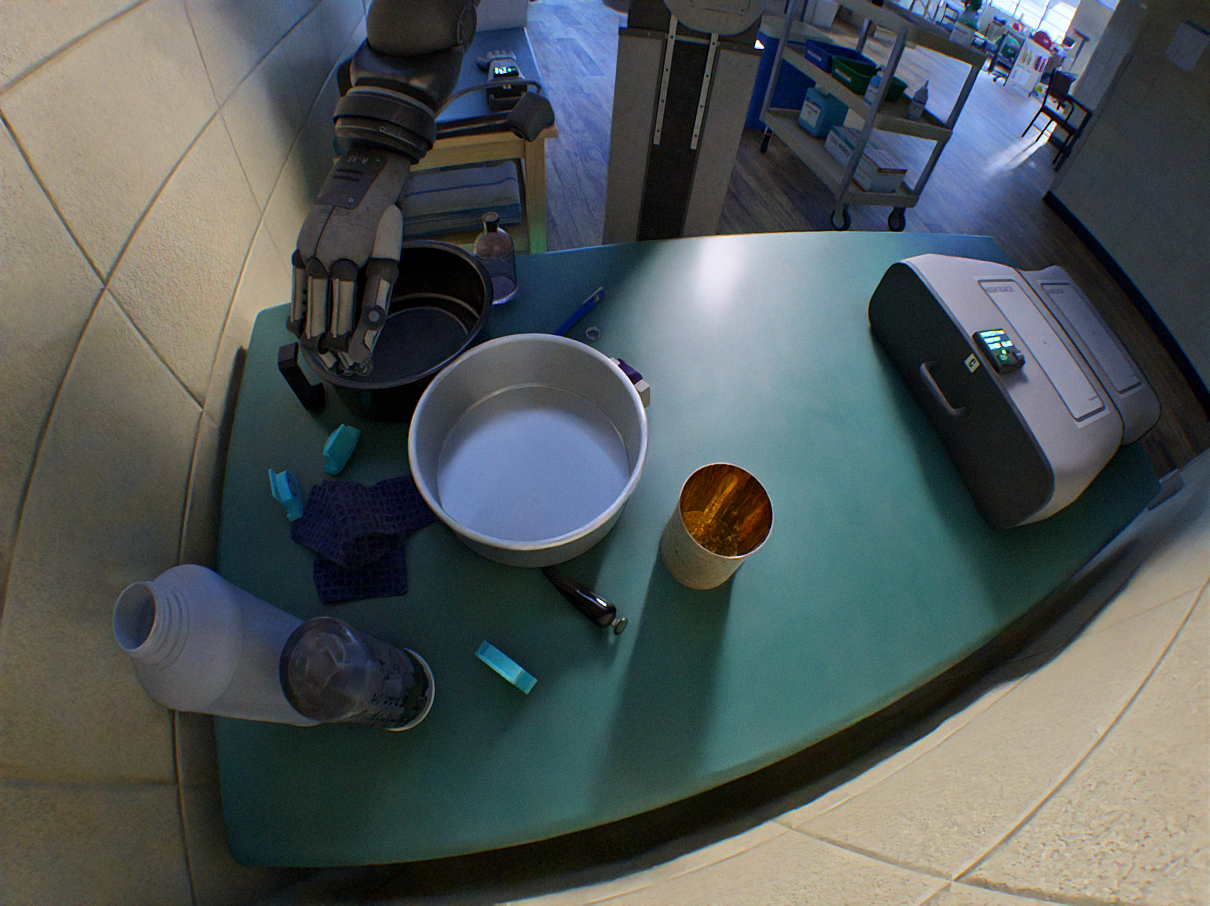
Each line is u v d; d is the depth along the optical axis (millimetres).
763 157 2126
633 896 277
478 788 332
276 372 526
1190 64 1116
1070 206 2387
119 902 149
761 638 413
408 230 1249
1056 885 95
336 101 1132
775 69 1813
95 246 285
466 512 455
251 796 295
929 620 425
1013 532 482
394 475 470
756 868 264
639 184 939
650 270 657
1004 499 454
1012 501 442
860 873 197
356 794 315
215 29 451
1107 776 134
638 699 380
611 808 333
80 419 267
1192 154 1340
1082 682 264
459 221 1276
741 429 530
